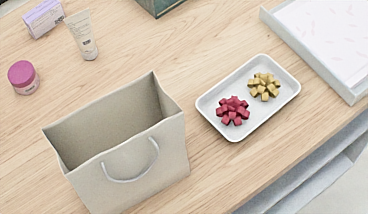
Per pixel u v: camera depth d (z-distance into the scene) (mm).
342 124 912
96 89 969
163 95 713
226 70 977
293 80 926
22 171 884
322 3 1036
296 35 995
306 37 991
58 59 1013
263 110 921
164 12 1053
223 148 891
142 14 1064
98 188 715
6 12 2286
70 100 959
